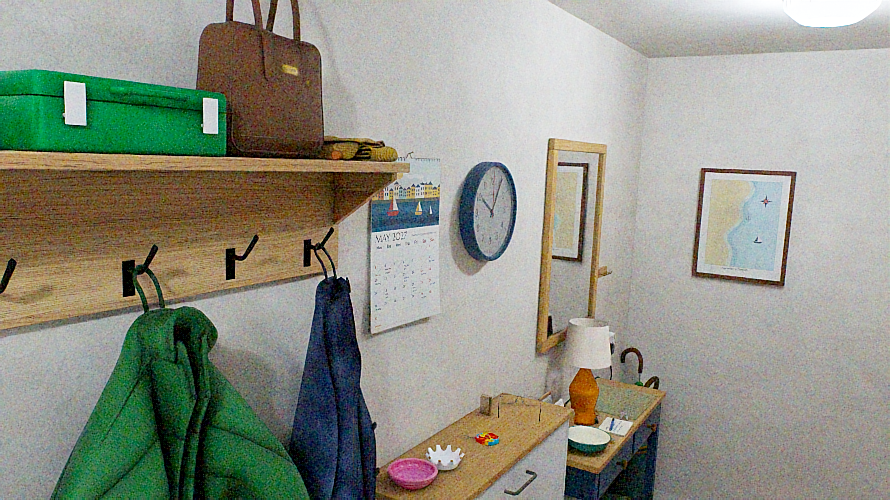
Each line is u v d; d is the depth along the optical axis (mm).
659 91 3425
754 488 3362
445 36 1786
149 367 976
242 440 1053
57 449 997
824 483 3197
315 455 1318
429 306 1820
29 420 958
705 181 3336
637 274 3569
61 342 986
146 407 949
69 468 893
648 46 3108
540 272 2511
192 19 1119
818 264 3126
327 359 1334
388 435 1749
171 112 886
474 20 1906
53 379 981
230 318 1255
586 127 2770
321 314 1338
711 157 3325
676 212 3436
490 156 2074
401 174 1665
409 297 1741
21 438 951
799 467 3247
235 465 1053
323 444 1314
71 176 954
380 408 1705
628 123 3262
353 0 1457
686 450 3520
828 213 3087
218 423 1042
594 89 2805
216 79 1028
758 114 3199
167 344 940
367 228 1583
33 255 921
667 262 3483
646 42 3010
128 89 802
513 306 2335
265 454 1077
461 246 1977
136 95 841
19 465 952
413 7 1649
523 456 1863
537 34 2274
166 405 984
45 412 976
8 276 842
